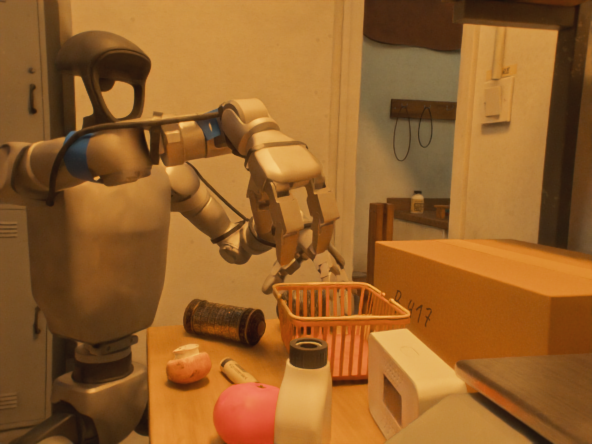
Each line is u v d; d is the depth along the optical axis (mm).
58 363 2434
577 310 515
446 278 648
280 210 604
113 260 848
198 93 1940
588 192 911
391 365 490
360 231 3073
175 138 672
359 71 2139
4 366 2208
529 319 527
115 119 854
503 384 371
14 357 2214
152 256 913
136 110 900
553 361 421
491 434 351
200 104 1945
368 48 2974
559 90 913
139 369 950
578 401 352
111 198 836
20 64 2115
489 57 1157
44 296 852
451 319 641
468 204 1219
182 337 767
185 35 1910
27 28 2111
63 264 819
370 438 504
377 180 3070
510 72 1092
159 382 615
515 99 1078
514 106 1080
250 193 696
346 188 2165
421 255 701
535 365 410
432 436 373
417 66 3065
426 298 689
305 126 2048
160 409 551
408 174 3120
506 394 360
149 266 911
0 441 2246
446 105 3123
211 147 701
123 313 881
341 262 870
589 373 401
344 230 2181
